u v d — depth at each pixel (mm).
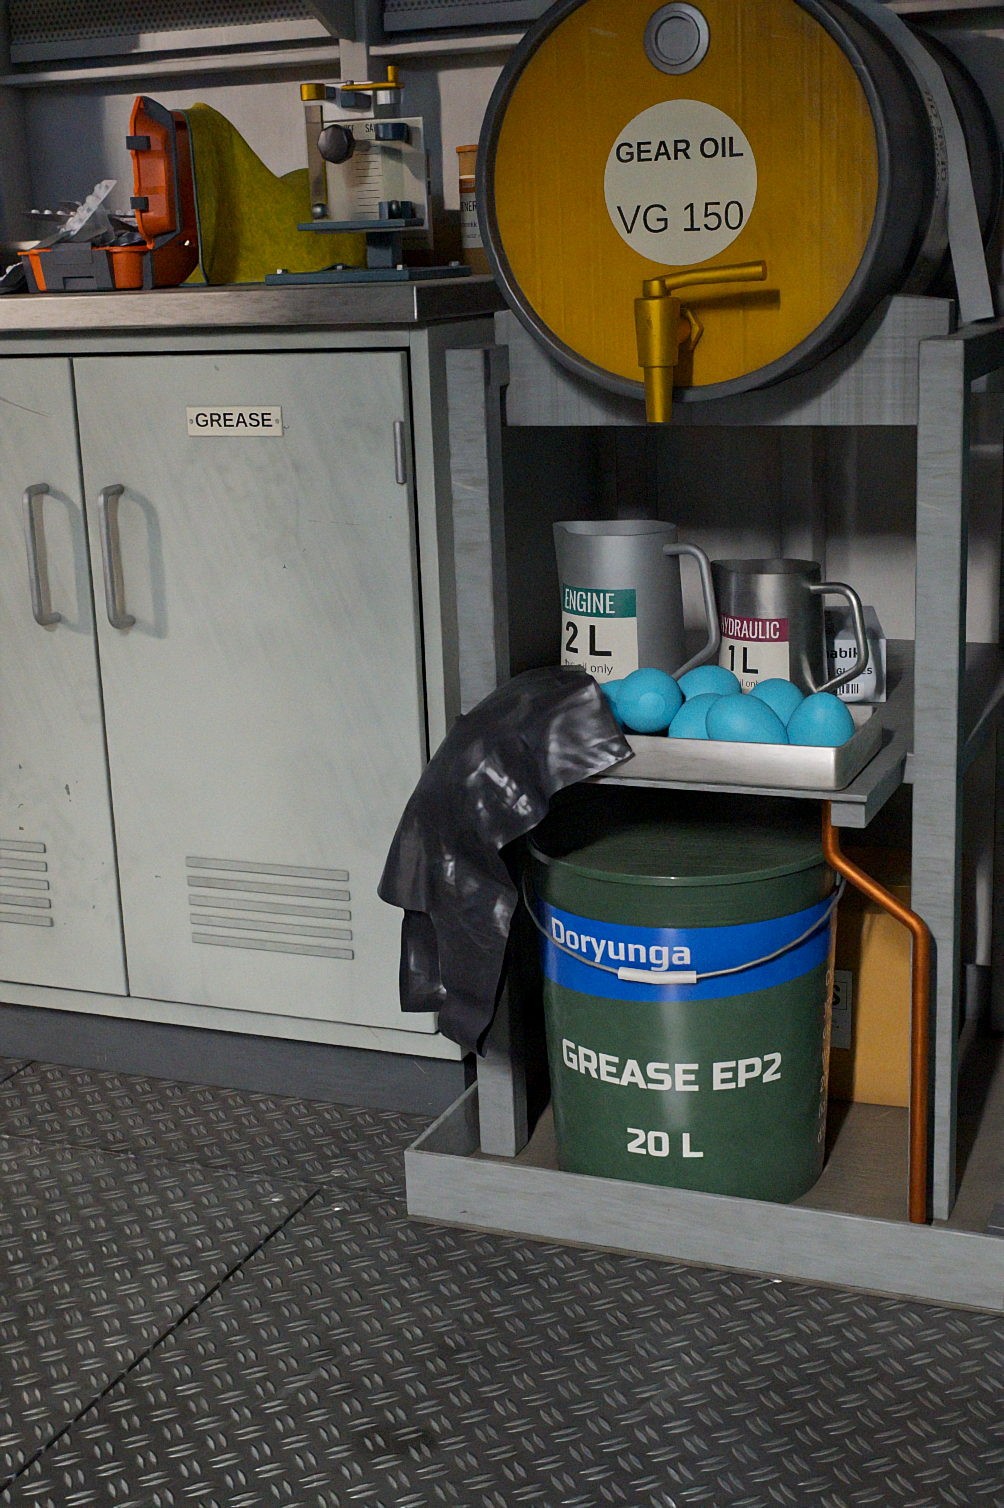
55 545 2179
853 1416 1650
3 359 2148
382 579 2038
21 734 2259
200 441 2079
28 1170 2154
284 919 2185
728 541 2512
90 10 2635
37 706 2241
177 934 2244
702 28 1732
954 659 1813
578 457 2381
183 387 2071
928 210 1863
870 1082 2212
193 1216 2037
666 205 1785
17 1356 1791
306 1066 2292
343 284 2062
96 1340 1812
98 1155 2183
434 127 2526
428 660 2061
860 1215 1825
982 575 2402
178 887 2228
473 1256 1934
